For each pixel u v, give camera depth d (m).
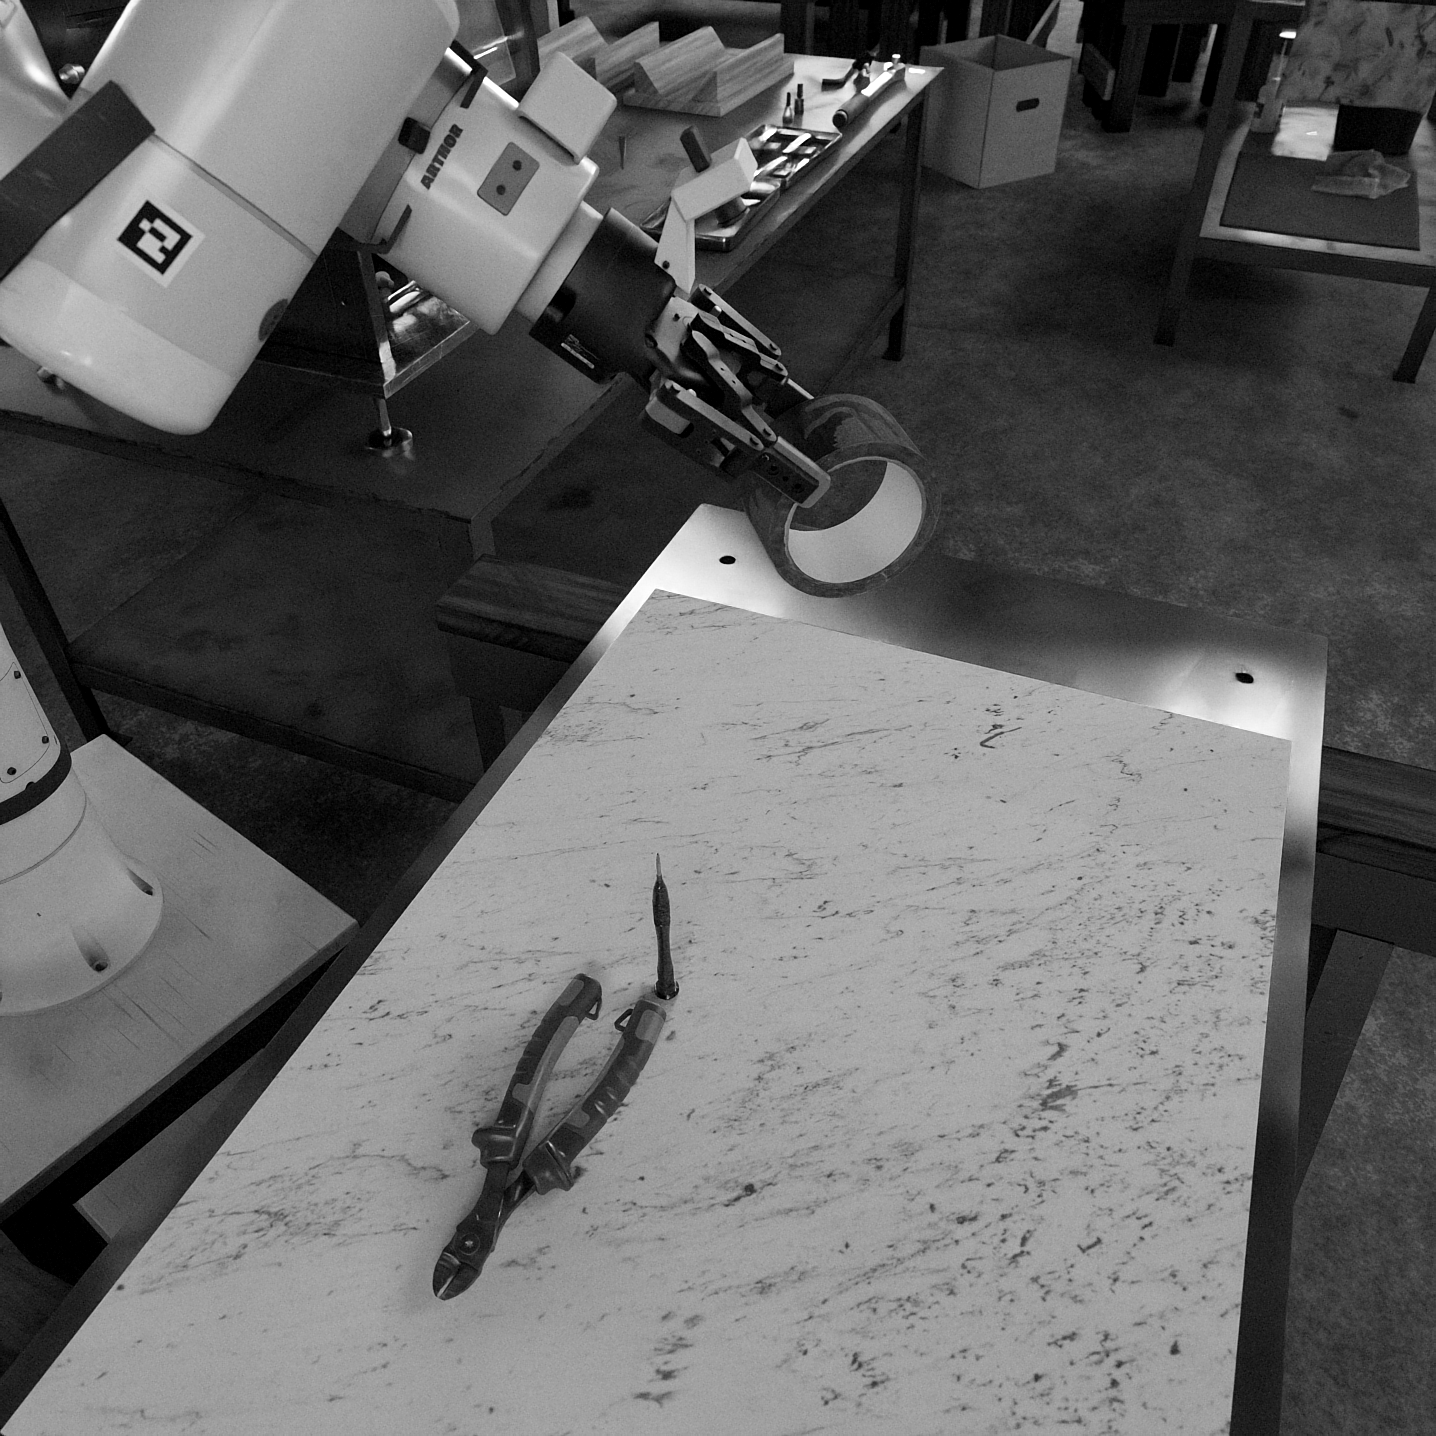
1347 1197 1.315
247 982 0.903
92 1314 0.607
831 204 3.676
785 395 0.671
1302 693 0.962
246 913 0.952
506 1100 0.672
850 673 0.981
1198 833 0.845
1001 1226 0.636
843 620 1.040
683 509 2.031
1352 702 1.928
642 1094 0.697
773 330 2.561
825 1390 0.577
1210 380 2.775
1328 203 2.899
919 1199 0.648
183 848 1.005
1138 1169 0.660
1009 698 0.956
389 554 1.938
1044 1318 0.601
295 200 0.461
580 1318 0.603
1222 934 0.779
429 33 0.468
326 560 1.927
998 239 3.446
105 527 2.349
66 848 0.850
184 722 1.918
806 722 0.936
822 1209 0.644
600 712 0.948
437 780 1.562
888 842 0.842
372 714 1.646
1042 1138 0.674
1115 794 0.875
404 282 1.432
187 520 2.366
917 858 0.830
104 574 2.229
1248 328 2.983
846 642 1.011
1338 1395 1.166
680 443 0.589
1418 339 2.695
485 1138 0.654
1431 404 2.678
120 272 0.439
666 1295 0.611
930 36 4.526
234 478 1.346
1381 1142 1.362
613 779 0.891
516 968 0.764
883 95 2.338
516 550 1.943
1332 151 3.198
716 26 5.425
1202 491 2.412
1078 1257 0.624
